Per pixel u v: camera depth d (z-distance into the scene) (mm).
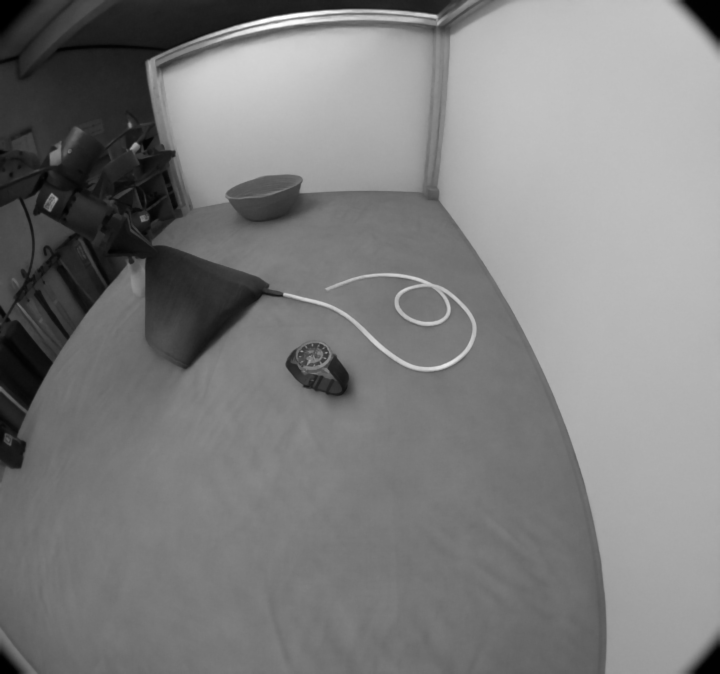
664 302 137
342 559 204
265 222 692
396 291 464
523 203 355
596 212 208
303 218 696
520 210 368
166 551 189
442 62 499
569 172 235
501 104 337
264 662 125
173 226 759
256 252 574
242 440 286
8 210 625
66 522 173
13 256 766
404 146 739
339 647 143
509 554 193
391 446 283
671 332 130
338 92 607
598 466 210
